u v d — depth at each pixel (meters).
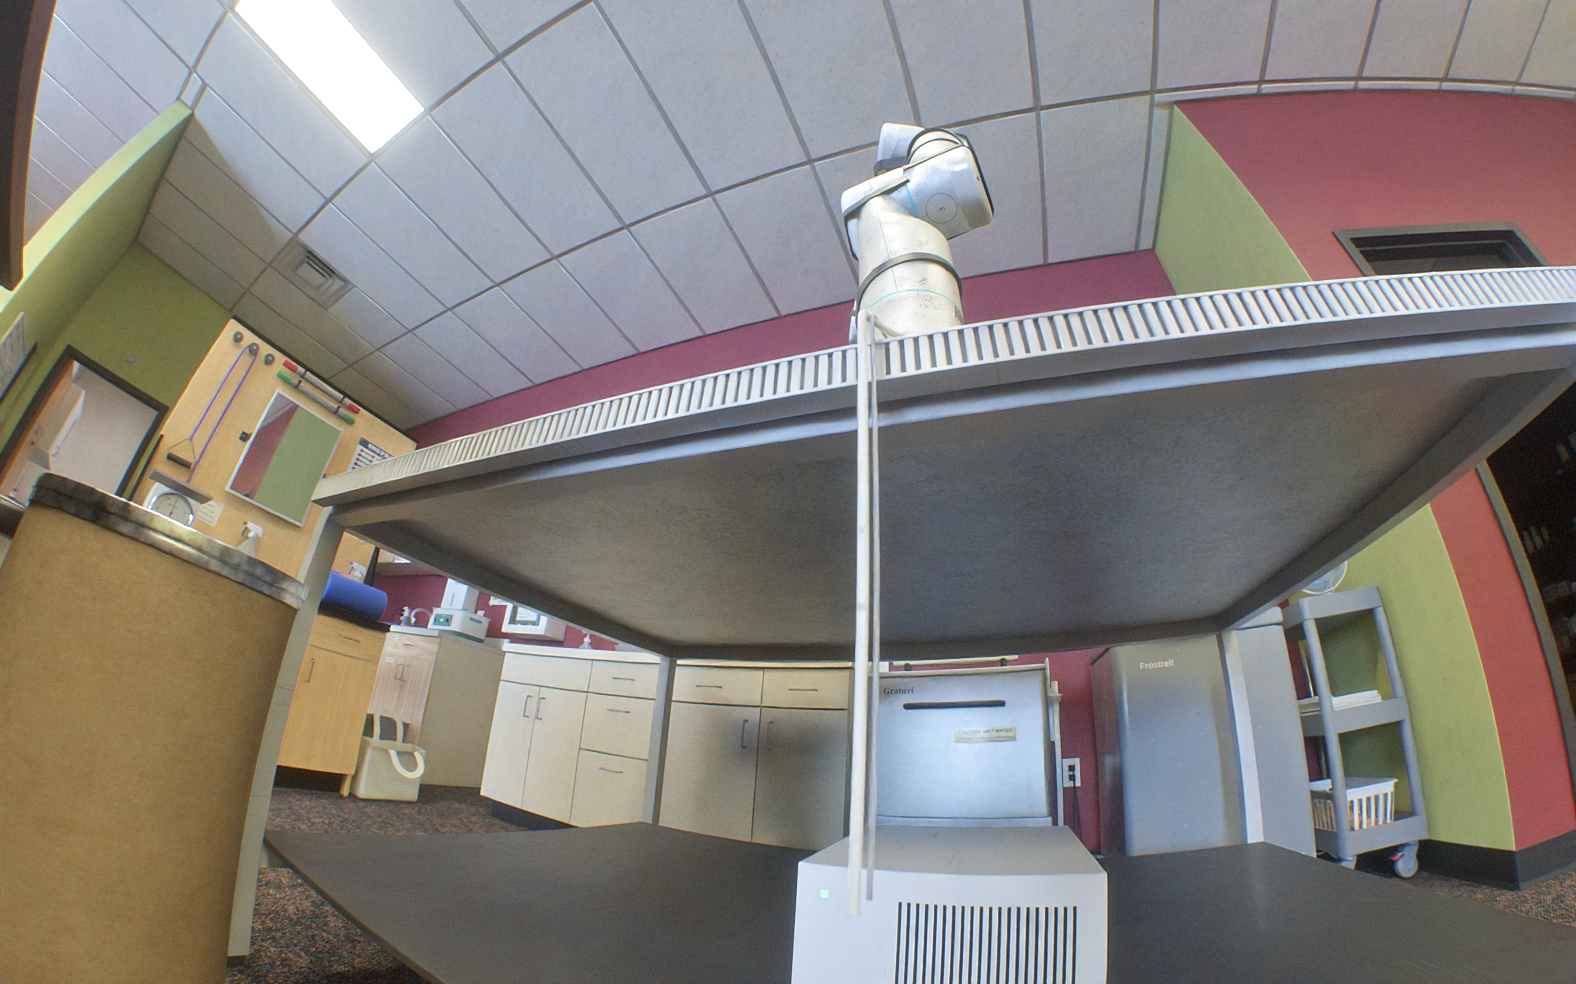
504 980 0.408
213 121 1.943
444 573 1.039
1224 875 0.755
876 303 0.575
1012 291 3.070
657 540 0.860
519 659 2.336
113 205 1.691
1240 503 0.630
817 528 0.772
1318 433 0.466
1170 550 0.797
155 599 0.360
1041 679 1.568
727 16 1.915
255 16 1.555
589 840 1.160
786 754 1.719
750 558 0.908
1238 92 1.850
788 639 1.552
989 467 0.588
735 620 1.360
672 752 1.861
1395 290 0.283
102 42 1.250
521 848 0.958
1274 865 0.733
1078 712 1.946
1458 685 0.813
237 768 0.433
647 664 2.079
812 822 1.576
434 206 2.778
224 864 0.382
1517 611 0.733
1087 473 0.585
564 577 1.121
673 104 2.308
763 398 0.454
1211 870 0.806
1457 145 1.288
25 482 2.740
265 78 1.822
